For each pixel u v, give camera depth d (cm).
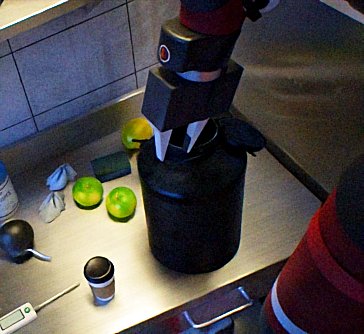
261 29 112.6
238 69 74.4
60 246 127.1
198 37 66.4
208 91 74.8
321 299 49.5
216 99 76.9
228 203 96.1
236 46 125.2
